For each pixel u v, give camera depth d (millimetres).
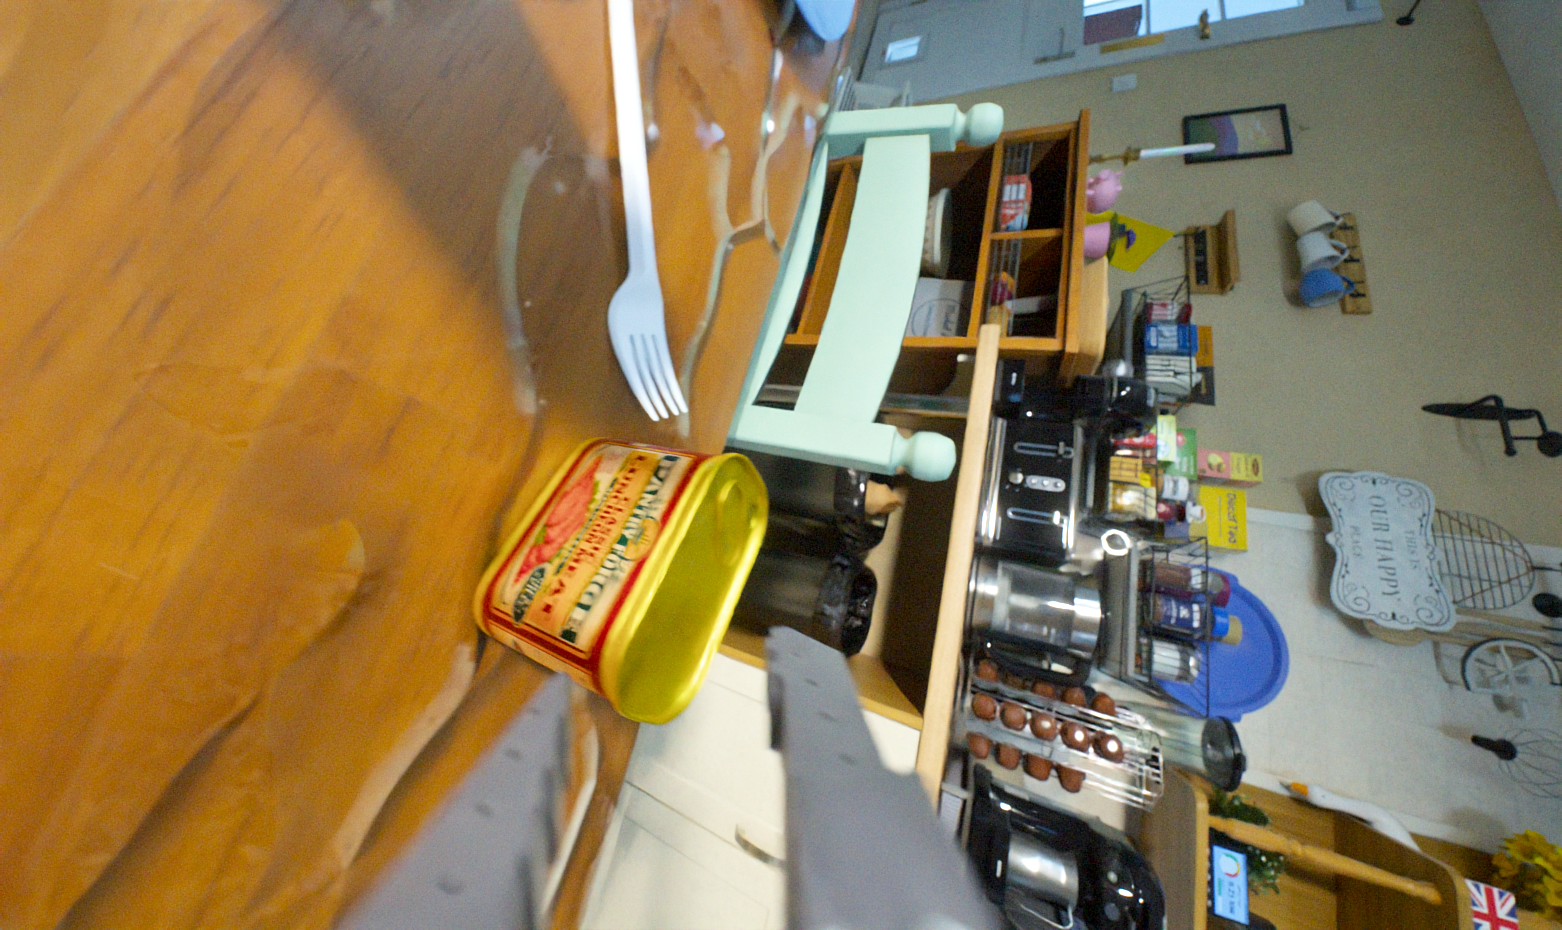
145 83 90
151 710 100
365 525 138
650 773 899
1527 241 1146
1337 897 870
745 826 801
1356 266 1266
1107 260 1121
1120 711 846
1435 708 922
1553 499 965
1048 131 1274
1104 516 1191
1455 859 831
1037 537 873
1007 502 916
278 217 113
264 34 105
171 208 96
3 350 79
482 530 172
